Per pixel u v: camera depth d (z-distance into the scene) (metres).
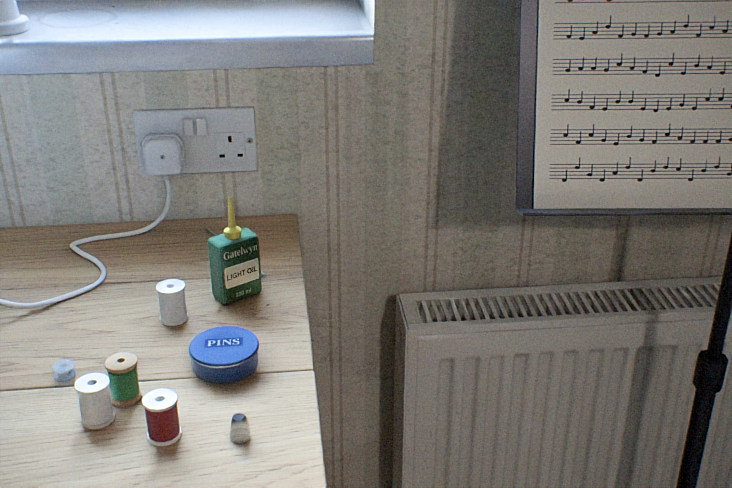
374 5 1.101
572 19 0.897
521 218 1.260
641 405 1.280
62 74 1.100
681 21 0.898
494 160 1.215
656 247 1.306
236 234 0.973
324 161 1.189
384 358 1.346
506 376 1.228
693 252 1.317
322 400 1.370
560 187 0.919
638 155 0.915
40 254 1.100
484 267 1.291
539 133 0.912
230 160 1.164
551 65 0.903
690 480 1.123
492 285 1.307
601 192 0.920
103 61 1.093
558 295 1.255
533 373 1.230
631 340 1.222
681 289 1.262
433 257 1.274
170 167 1.135
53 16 1.177
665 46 0.901
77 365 0.902
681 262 1.322
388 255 1.265
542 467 1.311
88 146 1.146
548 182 0.918
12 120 1.120
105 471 0.770
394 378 1.314
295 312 0.986
